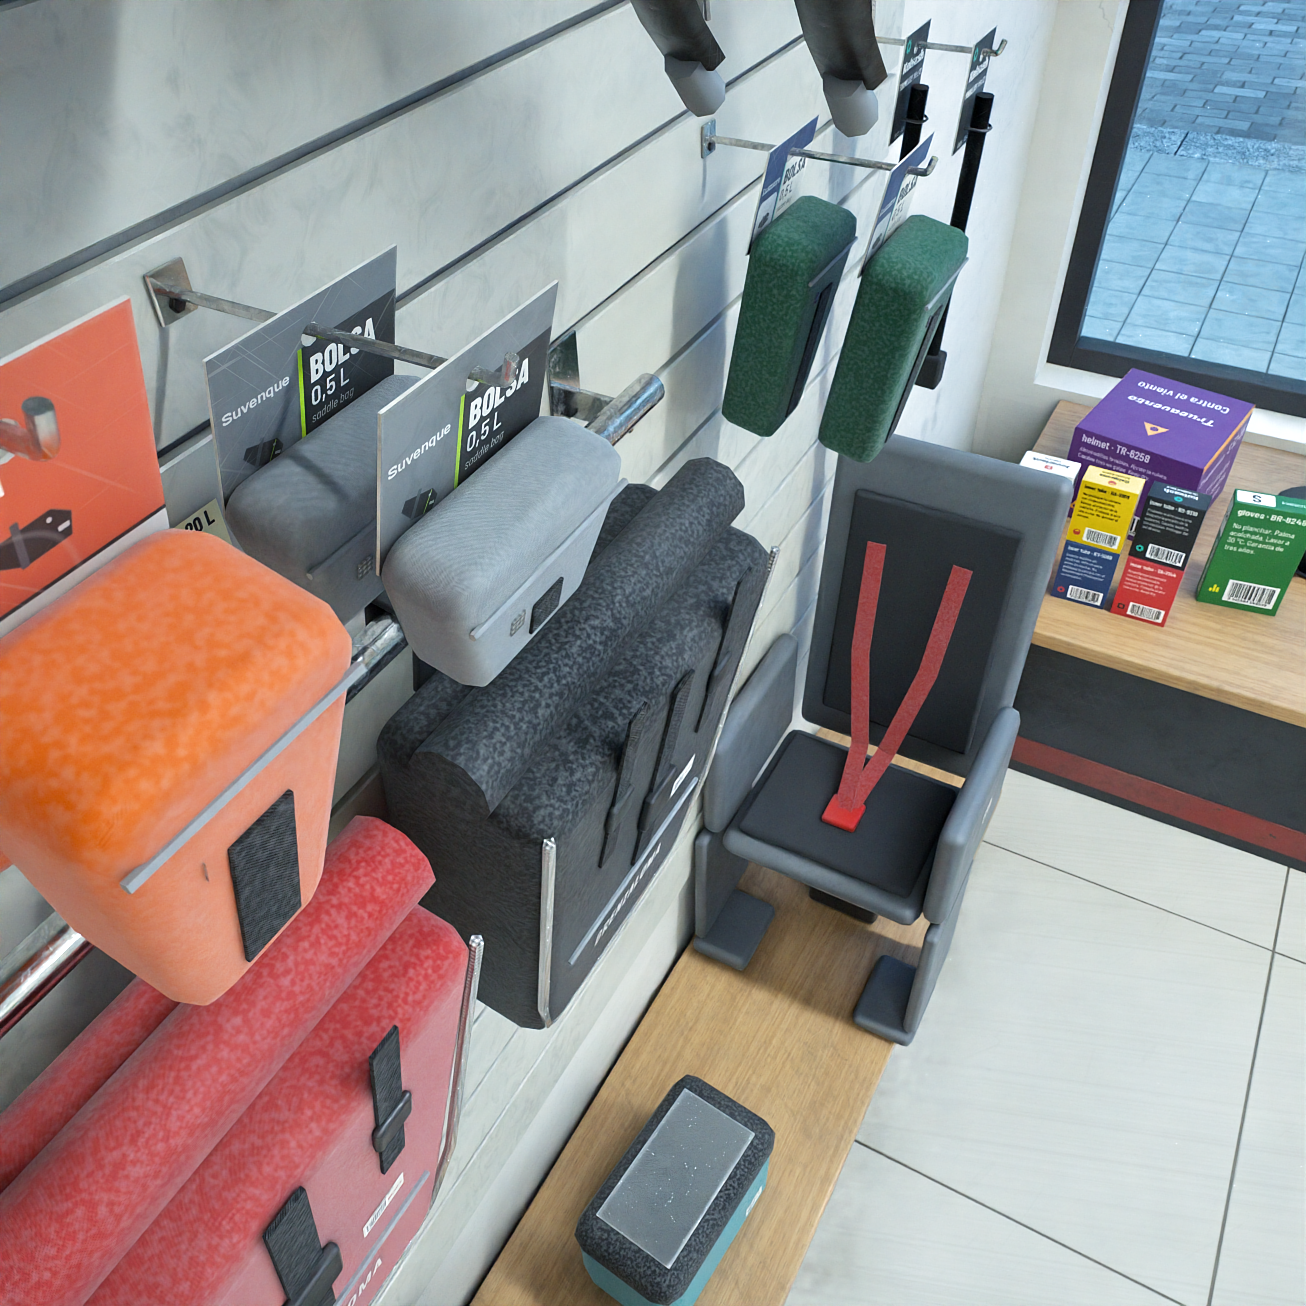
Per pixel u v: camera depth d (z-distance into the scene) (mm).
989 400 2438
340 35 567
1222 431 1920
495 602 471
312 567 502
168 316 526
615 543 745
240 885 315
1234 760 1836
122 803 252
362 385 554
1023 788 2060
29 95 441
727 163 987
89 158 471
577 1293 1357
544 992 794
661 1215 1274
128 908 276
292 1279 546
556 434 518
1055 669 1901
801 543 1545
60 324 483
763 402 1023
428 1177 738
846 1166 1576
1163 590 1789
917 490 1421
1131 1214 1519
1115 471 1944
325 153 584
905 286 874
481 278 731
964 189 1168
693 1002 1633
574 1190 1445
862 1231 1513
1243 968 1780
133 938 298
